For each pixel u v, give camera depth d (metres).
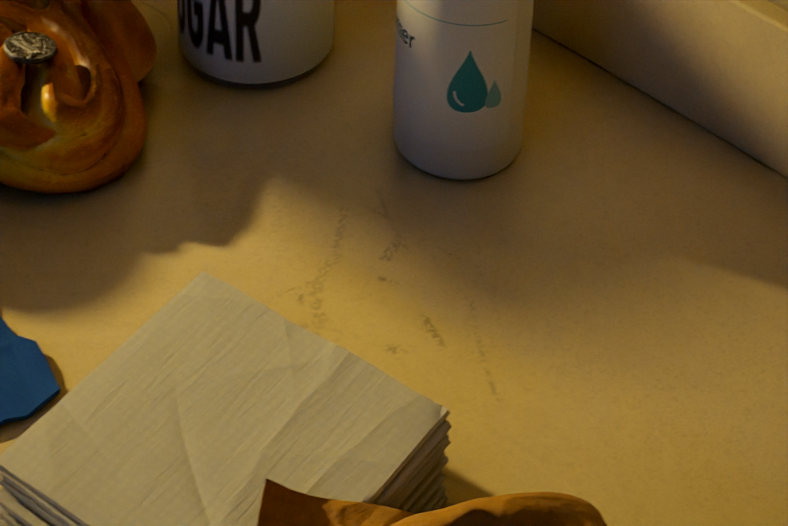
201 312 0.671
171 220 0.777
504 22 0.762
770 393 0.707
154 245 0.763
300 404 0.634
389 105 0.851
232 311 0.672
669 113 0.857
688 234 0.784
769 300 0.752
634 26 0.855
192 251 0.761
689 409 0.698
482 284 0.752
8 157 0.773
